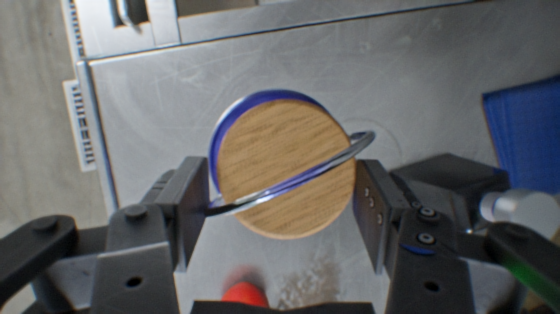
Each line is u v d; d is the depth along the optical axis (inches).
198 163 4.45
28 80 48.35
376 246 3.82
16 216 49.47
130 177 15.69
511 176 16.78
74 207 50.00
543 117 16.56
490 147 16.84
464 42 16.40
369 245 4.11
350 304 2.33
